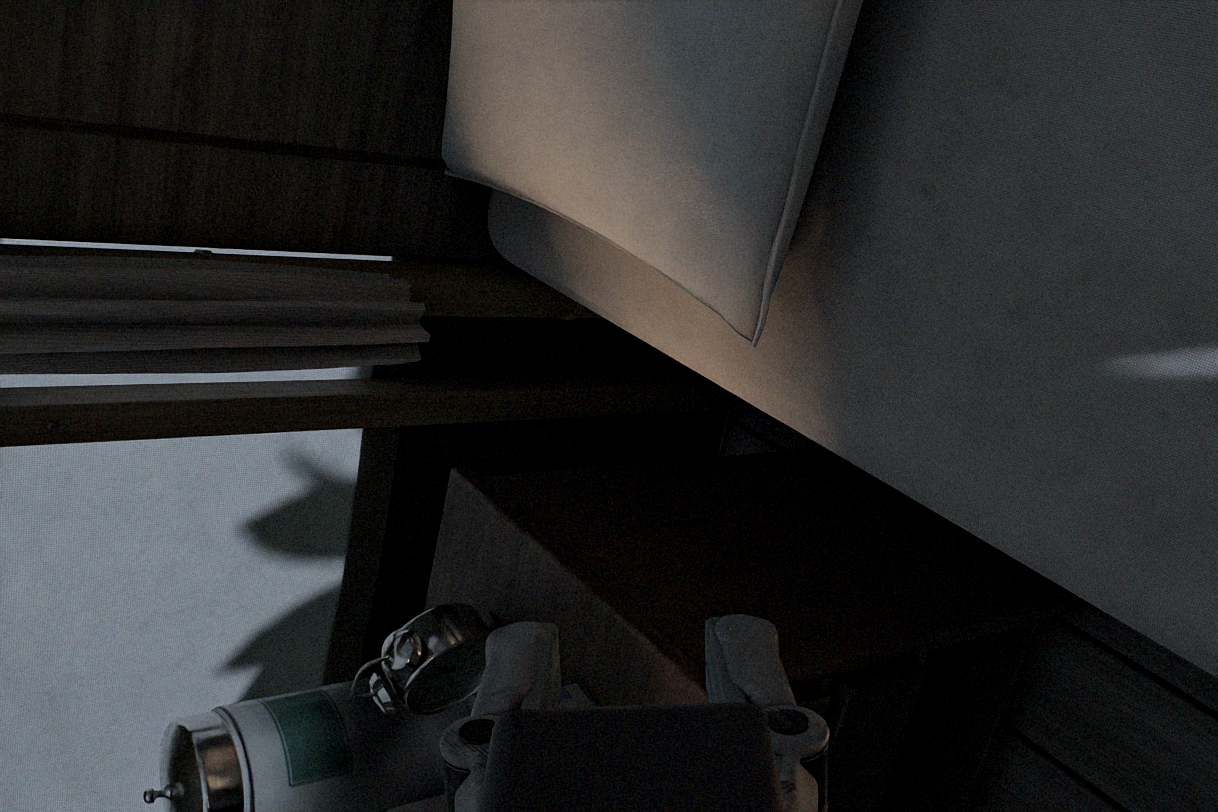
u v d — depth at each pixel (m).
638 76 0.717
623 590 1.021
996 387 0.672
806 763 0.184
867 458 0.758
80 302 0.812
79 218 0.906
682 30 0.690
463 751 0.185
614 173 0.757
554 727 0.132
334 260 1.049
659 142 0.719
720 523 1.200
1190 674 1.154
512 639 0.217
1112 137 0.611
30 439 1.001
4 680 1.131
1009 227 0.661
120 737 1.248
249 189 0.976
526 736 0.130
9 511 1.072
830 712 1.009
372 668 1.413
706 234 0.721
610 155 0.754
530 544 1.049
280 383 1.158
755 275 0.723
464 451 1.362
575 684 0.998
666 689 0.911
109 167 0.904
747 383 0.836
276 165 0.981
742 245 0.713
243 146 0.956
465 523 1.135
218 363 0.883
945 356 0.698
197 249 0.985
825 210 0.766
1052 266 0.641
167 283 0.865
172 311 0.844
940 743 1.286
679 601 1.025
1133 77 0.601
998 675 1.225
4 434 0.986
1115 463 0.618
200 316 0.861
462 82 0.881
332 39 0.966
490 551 1.102
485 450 1.380
